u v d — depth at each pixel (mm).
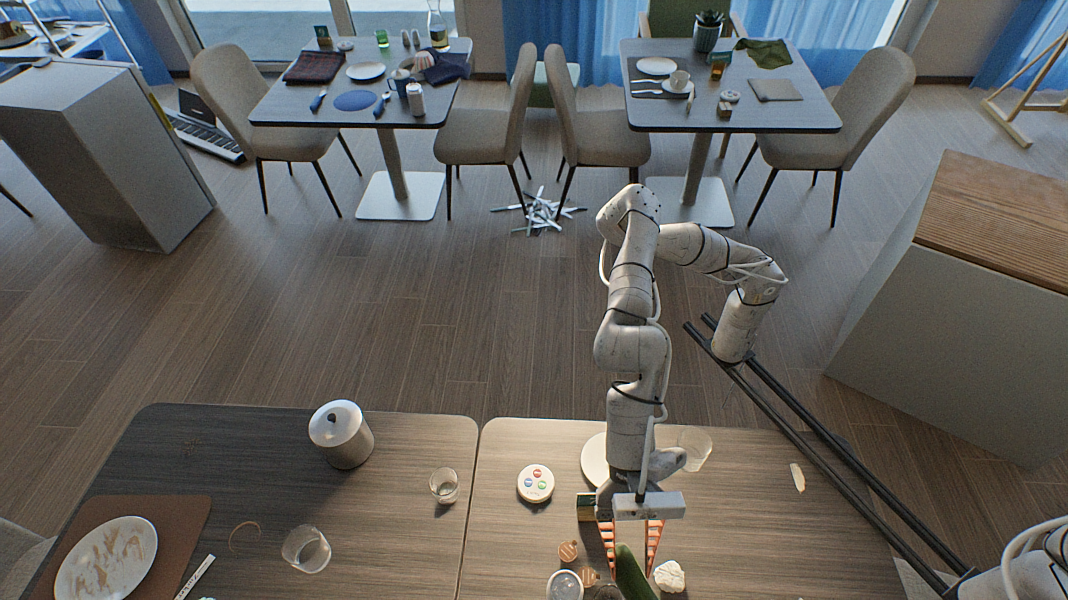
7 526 1378
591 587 1075
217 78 2623
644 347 745
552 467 1246
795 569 1089
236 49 2741
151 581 1096
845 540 1124
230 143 3496
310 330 2497
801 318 2482
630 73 2559
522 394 2240
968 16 3601
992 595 943
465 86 4082
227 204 3157
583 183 3220
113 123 2454
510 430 1312
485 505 1190
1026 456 1941
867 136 2466
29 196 3253
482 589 1076
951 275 1694
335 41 2893
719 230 2907
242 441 1308
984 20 3613
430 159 3428
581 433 1303
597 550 1121
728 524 1151
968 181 1887
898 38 3822
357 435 1194
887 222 2922
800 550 1113
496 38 3902
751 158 3040
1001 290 1633
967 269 1654
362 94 2480
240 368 2360
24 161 2520
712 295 2590
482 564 1108
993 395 1867
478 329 2480
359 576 1098
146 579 1099
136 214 2645
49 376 2353
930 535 1111
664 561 1104
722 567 1094
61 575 1092
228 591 1084
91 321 2564
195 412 1365
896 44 3853
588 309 2547
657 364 745
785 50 2689
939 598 1292
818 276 2660
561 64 2645
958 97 3810
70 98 2298
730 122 2249
